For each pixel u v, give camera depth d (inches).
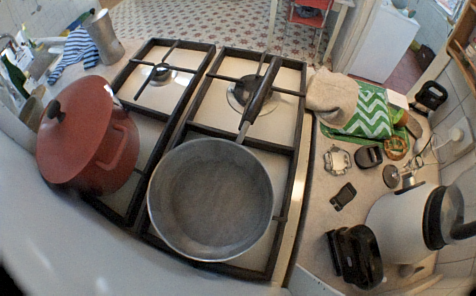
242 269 9.03
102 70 20.16
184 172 12.07
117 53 20.34
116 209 11.17
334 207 11.68
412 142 14.74
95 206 10.50
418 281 5.00
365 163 13.14
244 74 20.33
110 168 7.68
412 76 74.64
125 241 7.05
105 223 7.85
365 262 5.55
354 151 14.55
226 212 10.61
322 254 9.57
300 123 15.28
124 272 3.85
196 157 11.77
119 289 2.59
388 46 54.03
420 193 7.10
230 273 8.39
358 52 56.66
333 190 12.60
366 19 46.25
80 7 82.40
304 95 16.72
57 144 7.11
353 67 67.56
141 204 11.76
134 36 86.16
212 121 16.74
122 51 21.26
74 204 7.05
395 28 47.50
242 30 86.97
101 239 5.42
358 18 47.52
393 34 49.55
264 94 11.52
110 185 9.73
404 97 17.49
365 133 14.63
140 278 4.04
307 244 10.18
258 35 84.63
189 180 11.79
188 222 10.03
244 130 10.70
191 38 82.73
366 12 44.48
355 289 7.11
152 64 18.97
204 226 9.96
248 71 20.63
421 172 12.55
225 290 5.69
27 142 7.35
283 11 101.88
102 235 5.93
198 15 96.90
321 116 16.28
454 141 10.40
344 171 13.48
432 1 70.76
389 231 7.34
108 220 9.39
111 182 9.69
